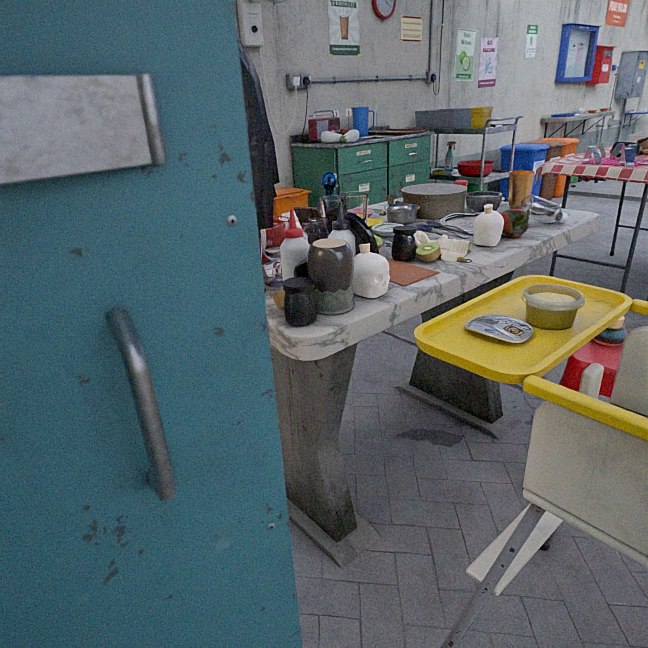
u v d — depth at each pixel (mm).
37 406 326
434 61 4167
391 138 3417
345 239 984
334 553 1304
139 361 301
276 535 484
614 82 6491
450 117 3780
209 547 445
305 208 1089
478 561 953
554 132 5612
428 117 3928
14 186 279
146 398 308
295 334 842
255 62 3115
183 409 383
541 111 5510
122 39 282
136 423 367
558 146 4940
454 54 4305
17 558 355
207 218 342
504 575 923
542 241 1279
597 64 5834
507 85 4949
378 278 951
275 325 880
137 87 287
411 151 3598
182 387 376
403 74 3976
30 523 351
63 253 303
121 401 355
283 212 3182
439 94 4326
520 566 941
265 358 407
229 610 486
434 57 4153
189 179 327
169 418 380
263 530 473
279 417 1365
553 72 5442
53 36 265
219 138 328
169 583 435
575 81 5815
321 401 1170
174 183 323
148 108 291
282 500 472
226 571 466
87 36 273
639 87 6560
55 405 332
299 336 837
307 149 3335
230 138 332
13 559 353
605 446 639
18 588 363
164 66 297
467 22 4297
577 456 675
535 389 664
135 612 426
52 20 263
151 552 414
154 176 315
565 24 5246
